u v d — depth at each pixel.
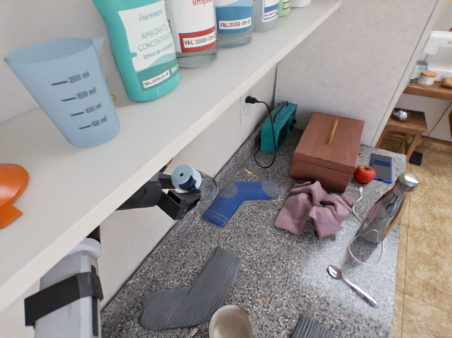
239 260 0.685
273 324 0.575
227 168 0.880
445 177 2.061
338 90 0.968
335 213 0.751
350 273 0.652
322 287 0.630
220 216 0.795
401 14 0.734
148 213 0.602
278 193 0.861
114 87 0.352
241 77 0.354
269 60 0.399
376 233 0.664
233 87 0.331
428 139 2.189
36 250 0.163
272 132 0.882
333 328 0.563
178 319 0.584
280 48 0.439
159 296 0.624
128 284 0.593
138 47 0.268
